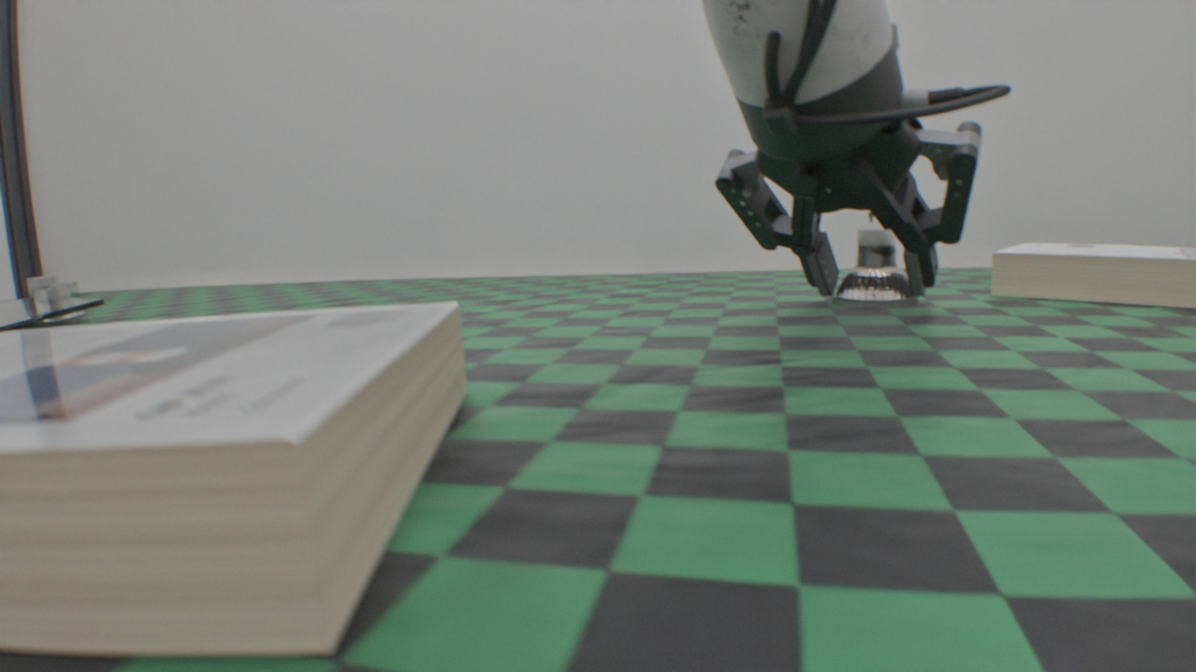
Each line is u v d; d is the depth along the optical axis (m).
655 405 0.203
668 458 0.158
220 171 0.765
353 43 0.693
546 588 0.105
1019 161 0.573
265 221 0.764
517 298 0.500
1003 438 0.160
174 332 0.181
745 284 0.526
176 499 0.083
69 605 0.085
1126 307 0.347
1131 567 0.098
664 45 0.623
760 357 0.263
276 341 0.156
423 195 0.712
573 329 0.349
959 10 0.558
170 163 0.780
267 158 0.746
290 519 0.084
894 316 0.346
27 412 0.099
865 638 0.088
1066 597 0.093
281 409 0.096
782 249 0.639
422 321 0.177
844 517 0.124
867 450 0.158
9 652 0.086
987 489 0.132
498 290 0.564
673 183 0.649
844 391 0.209
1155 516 0.114
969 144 0.293
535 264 0.699
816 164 0.332
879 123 0.287
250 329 0.178
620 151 0.654
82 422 0.092
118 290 0.843
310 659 0.088
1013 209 0.583
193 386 0.113
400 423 0.135
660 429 0.180
